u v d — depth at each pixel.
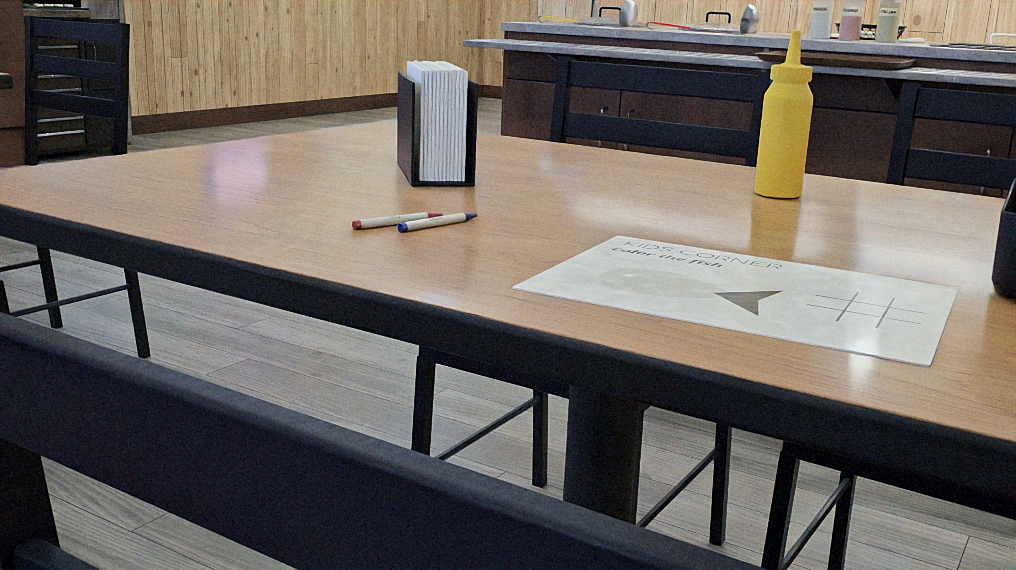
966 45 3.247
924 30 3.589
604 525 0.209
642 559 0.201
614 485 1.047
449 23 9.058
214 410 0.263
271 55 7.284
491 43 3.400
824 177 1.246
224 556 1.727
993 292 0.757
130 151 5.770
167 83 6.549
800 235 0.920
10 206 0.904
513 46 3.357
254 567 1.698
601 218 0.955
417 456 0.236
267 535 0.266
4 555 0.356
